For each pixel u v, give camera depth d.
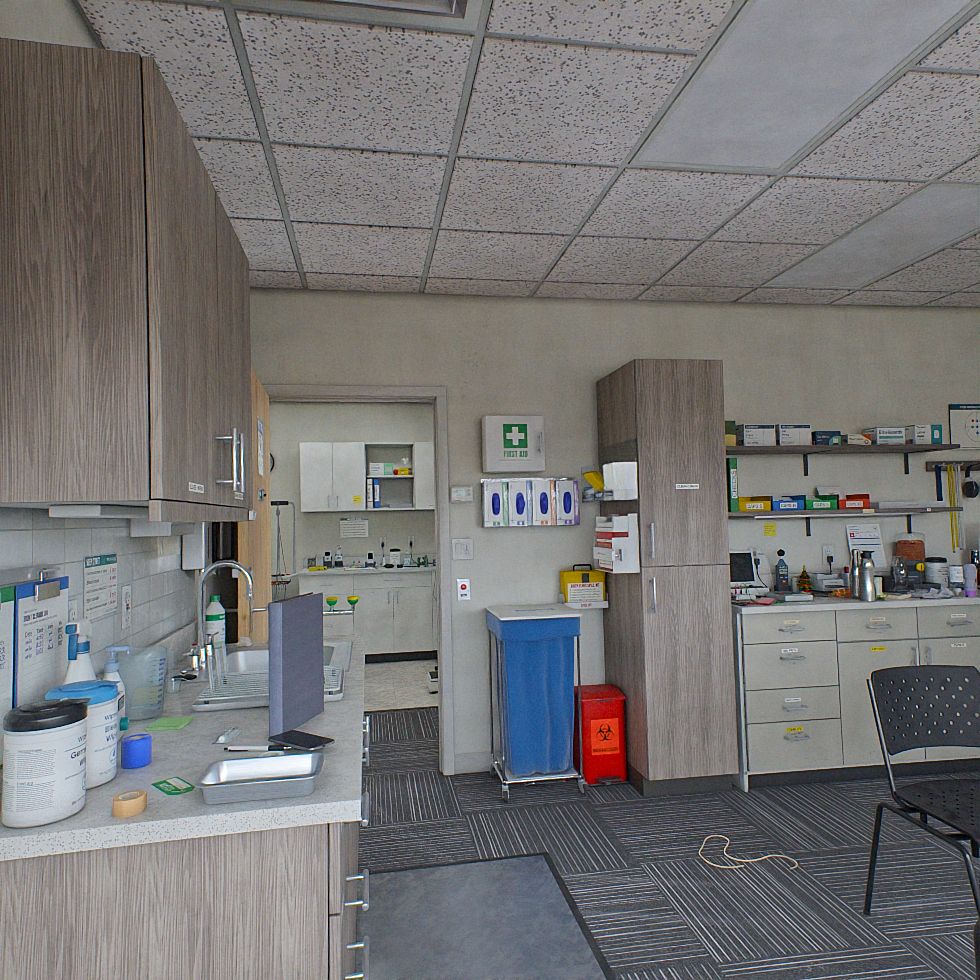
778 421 4.273
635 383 3.499
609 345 4.108
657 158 2.525
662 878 2.726
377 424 7.469
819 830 3.116
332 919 1.181
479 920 2.467
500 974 2.182
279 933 1.165
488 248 3.283
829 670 3.619
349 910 1.635
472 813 3.343
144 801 1.180
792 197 2.853
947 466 4.395
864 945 2.313
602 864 2.839
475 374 3.965
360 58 1.939
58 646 1.502
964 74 2.119
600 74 2.029
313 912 1.175
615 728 3.662
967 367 4.505
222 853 1.155
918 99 2.220
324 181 2.614
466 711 3.883
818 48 1.971
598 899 2.587
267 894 1.164
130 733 1.612
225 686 1.907
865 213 3.034
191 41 1.867
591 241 3.232
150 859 1.136
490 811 3.360
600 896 2.607
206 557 2.597
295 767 1.308
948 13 1.864
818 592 4.076
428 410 7.568
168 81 2.029
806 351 4.322
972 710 2.511
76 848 1.114
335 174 2.563
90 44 1.844
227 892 1.154
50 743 1.142
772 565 4.229
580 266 3.549
